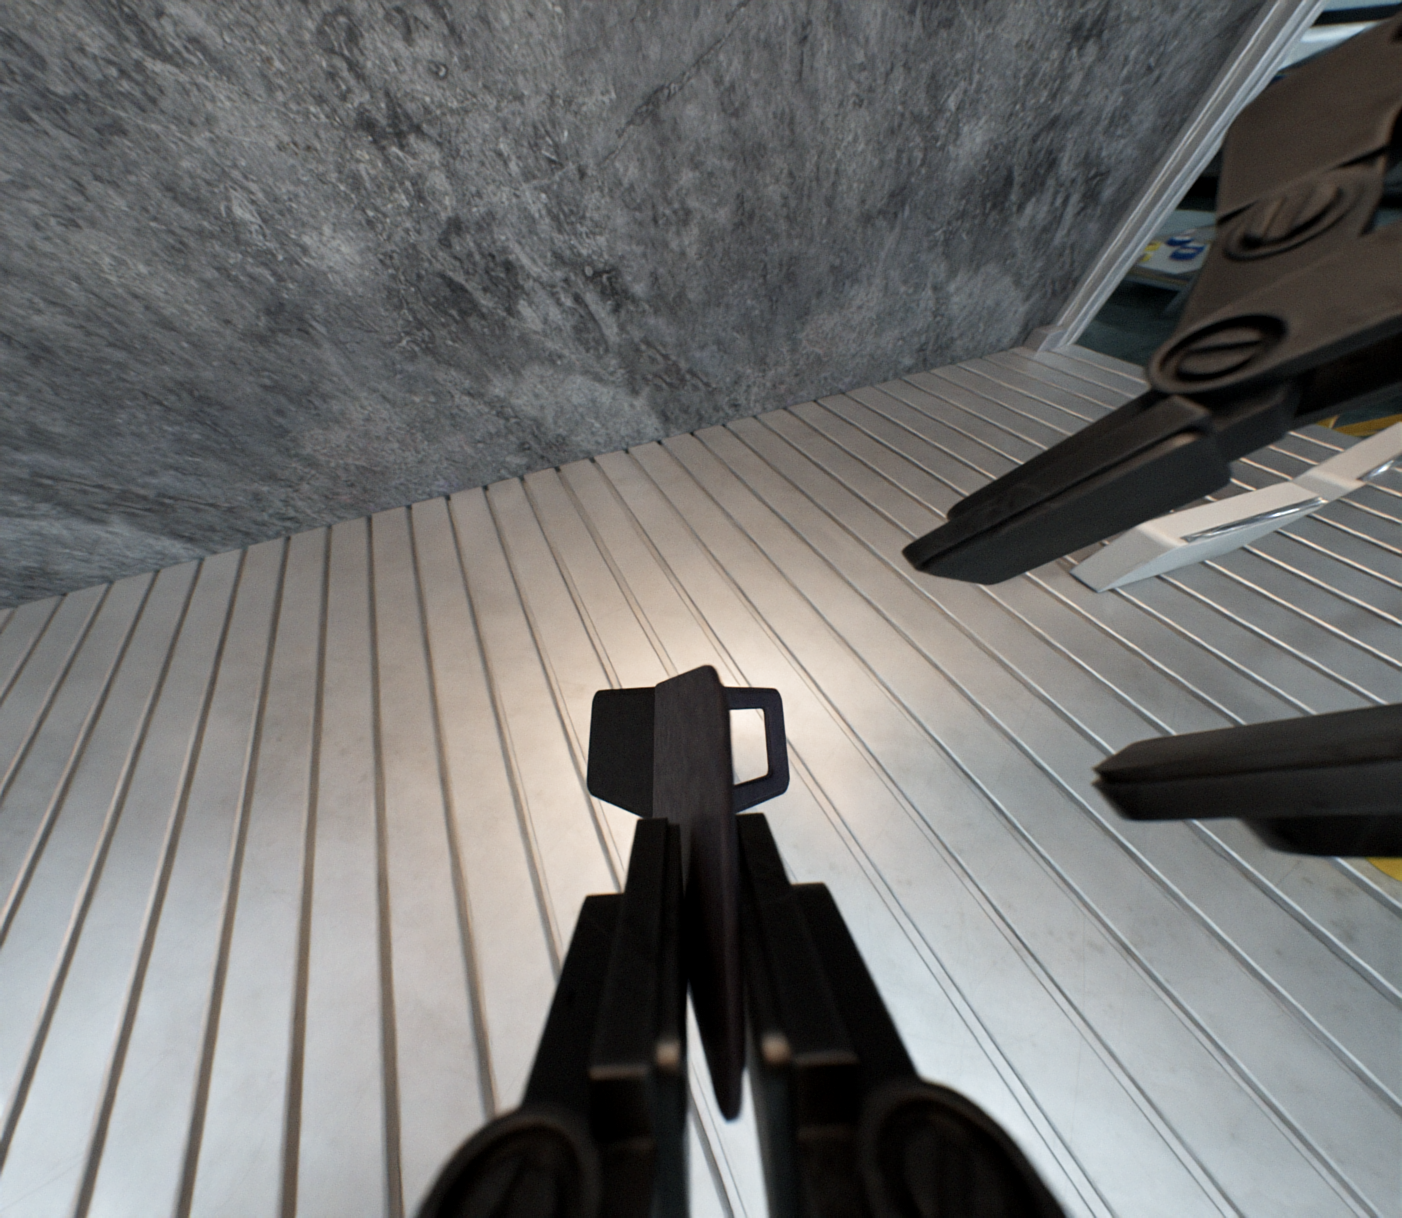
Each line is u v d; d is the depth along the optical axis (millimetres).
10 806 383
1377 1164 210
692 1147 231
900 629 424
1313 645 378
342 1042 268
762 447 638
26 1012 291
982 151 474
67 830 366
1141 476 56
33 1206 237
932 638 413
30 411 394
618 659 428
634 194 405
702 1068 249
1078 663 388
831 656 410
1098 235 621
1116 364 704
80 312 351
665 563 516
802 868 306
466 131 337
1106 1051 248
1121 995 254
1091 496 59
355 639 471
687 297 502
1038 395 665
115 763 401
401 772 373
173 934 312
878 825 319
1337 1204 204
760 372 628
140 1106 258
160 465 468
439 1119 245
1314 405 57
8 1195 240
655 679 410
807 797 335
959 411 655
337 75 296
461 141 341
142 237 329
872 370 699
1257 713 346
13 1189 241
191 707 433
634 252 446
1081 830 306
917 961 270
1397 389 54
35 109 270
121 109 280
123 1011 287
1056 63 428
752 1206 218
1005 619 420
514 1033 265
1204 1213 206
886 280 569
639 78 344
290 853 340
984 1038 255
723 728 56
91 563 537
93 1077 268
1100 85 457
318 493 558
